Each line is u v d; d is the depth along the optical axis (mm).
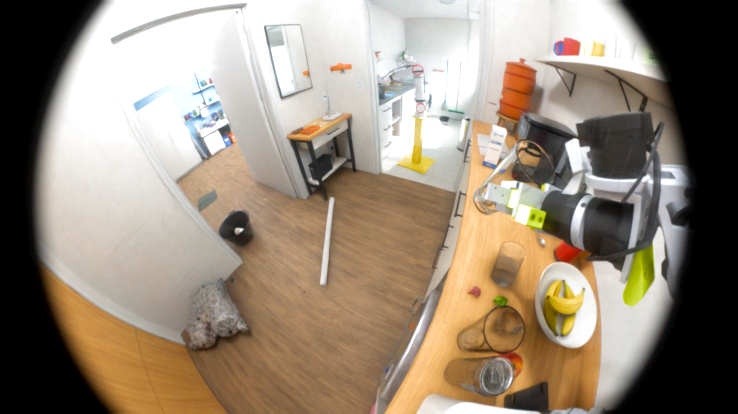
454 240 756
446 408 130
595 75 202
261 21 886
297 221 1866
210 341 822
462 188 1197
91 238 305
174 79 2343
